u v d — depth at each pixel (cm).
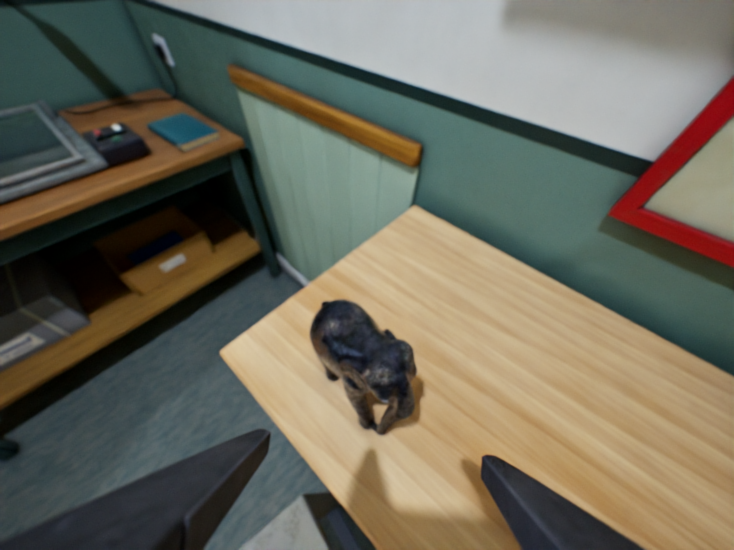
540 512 7.3
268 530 34.1
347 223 85.8
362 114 59.2
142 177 80.9
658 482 30.1
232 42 74.9
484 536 27.0
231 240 141.0
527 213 47.4
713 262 35.1
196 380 118.5
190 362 123.3
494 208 51.0
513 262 50.0
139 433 105.6
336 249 100.9
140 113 106.8
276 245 148.4
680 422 34.0
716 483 30.2
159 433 105.8
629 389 36.4
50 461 99.3
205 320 136.6
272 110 78.4
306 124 71.8
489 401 34.9
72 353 101.9
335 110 61.5
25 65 96.7
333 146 69.6
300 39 59.0
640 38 29.0
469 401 34.8
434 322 41.7
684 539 27.3
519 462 30.9
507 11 34.7
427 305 43.6
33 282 97.1
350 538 74.1
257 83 73.8
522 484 8.6
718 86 27.5
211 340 130.1
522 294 45.5
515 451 31.5
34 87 100.7
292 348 38.4
